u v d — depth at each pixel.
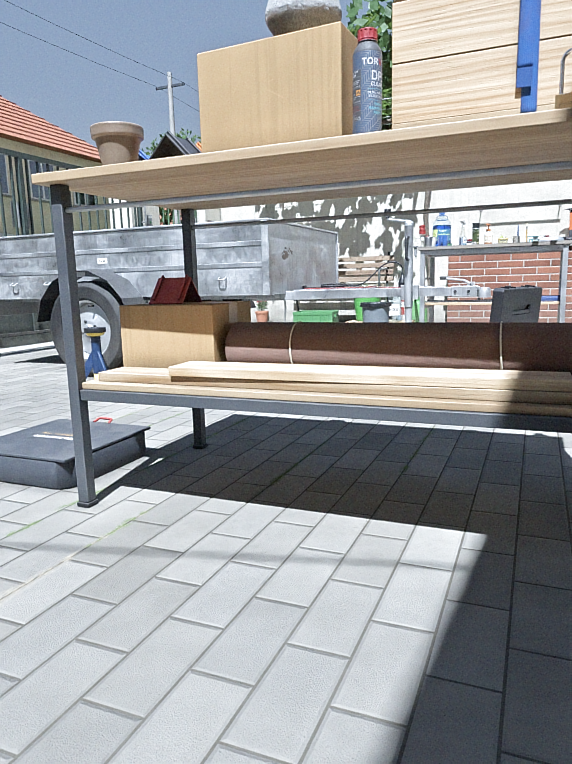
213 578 1.050
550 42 0.953
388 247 7.028
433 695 0.742
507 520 1.266
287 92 1.080
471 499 1.391
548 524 1.241
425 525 1.252
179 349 1.423
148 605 0.968
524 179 1.378
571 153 1.095
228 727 0.697
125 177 1.220
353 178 1.304
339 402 1.125
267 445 1.896
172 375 1.284
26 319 4.803
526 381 1.019
